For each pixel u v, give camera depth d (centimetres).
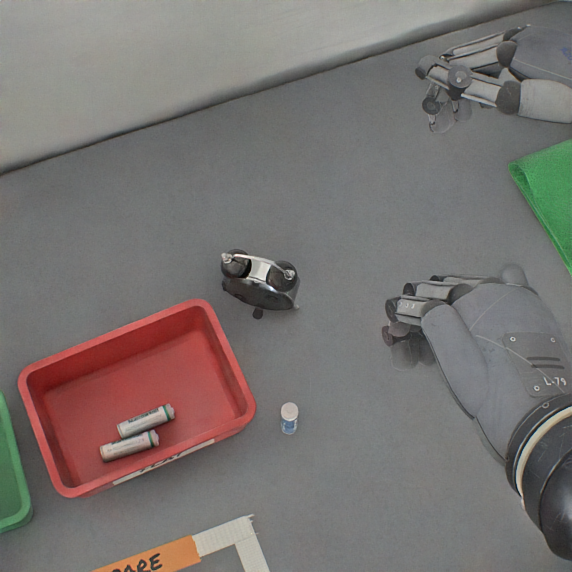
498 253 90.2
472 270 89.4
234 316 87.1
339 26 96.4
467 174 93.9
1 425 82.2
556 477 39.1
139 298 87.8
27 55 82.9
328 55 100.1
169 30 87.2
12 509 79.1
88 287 88.2
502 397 44.1
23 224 90.9
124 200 92.2
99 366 83.8
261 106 97.0
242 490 80.4
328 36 97.2
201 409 83.1
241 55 94.6
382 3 95.7
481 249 90.4
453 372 45.9
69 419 82.5
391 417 83.3
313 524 79.2
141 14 83.9
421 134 95.8
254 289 81.7
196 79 95.2
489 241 90.7
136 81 91.9
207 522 79.2
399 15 98.6
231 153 94.6
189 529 78.9
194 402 83.3
